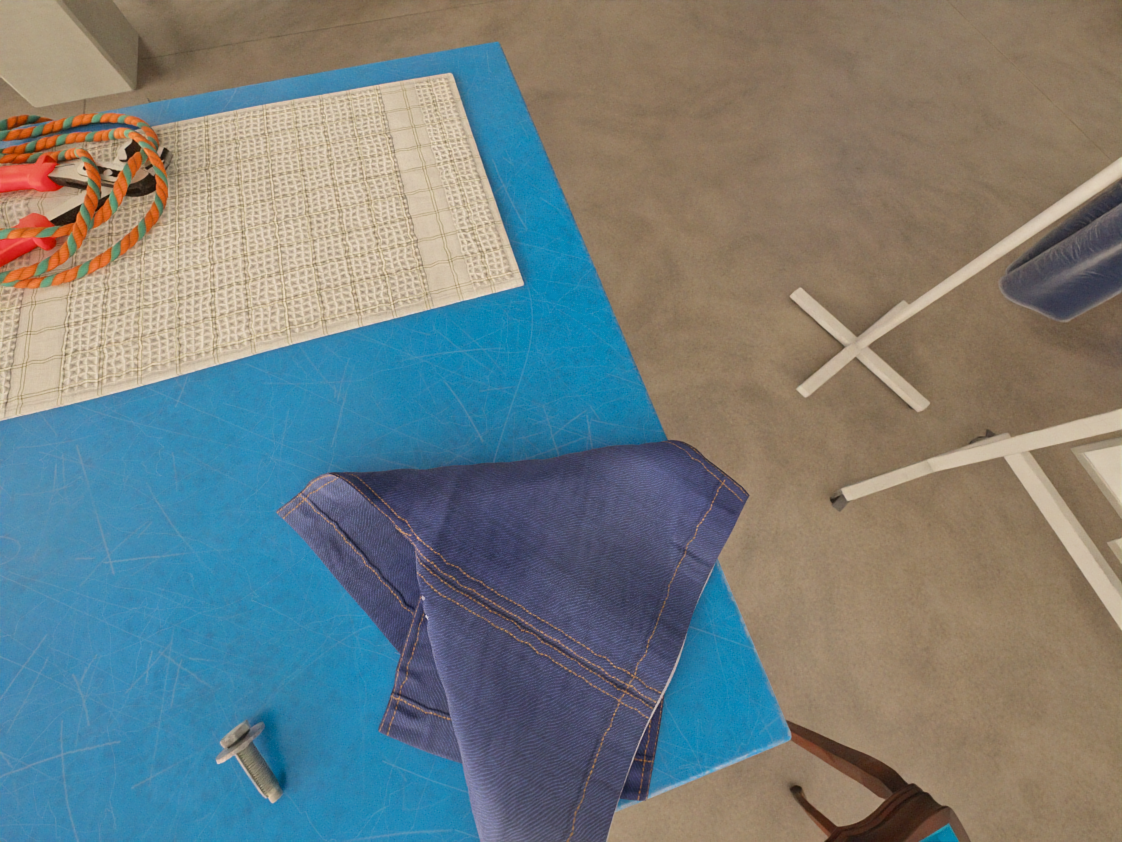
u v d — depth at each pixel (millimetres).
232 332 320
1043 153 1831
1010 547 1255
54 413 298
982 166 1795
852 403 1405
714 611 263
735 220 1664
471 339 325
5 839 218
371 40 2000
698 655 254
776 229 1653
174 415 299
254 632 254
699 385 1417
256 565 267
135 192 358
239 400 304
